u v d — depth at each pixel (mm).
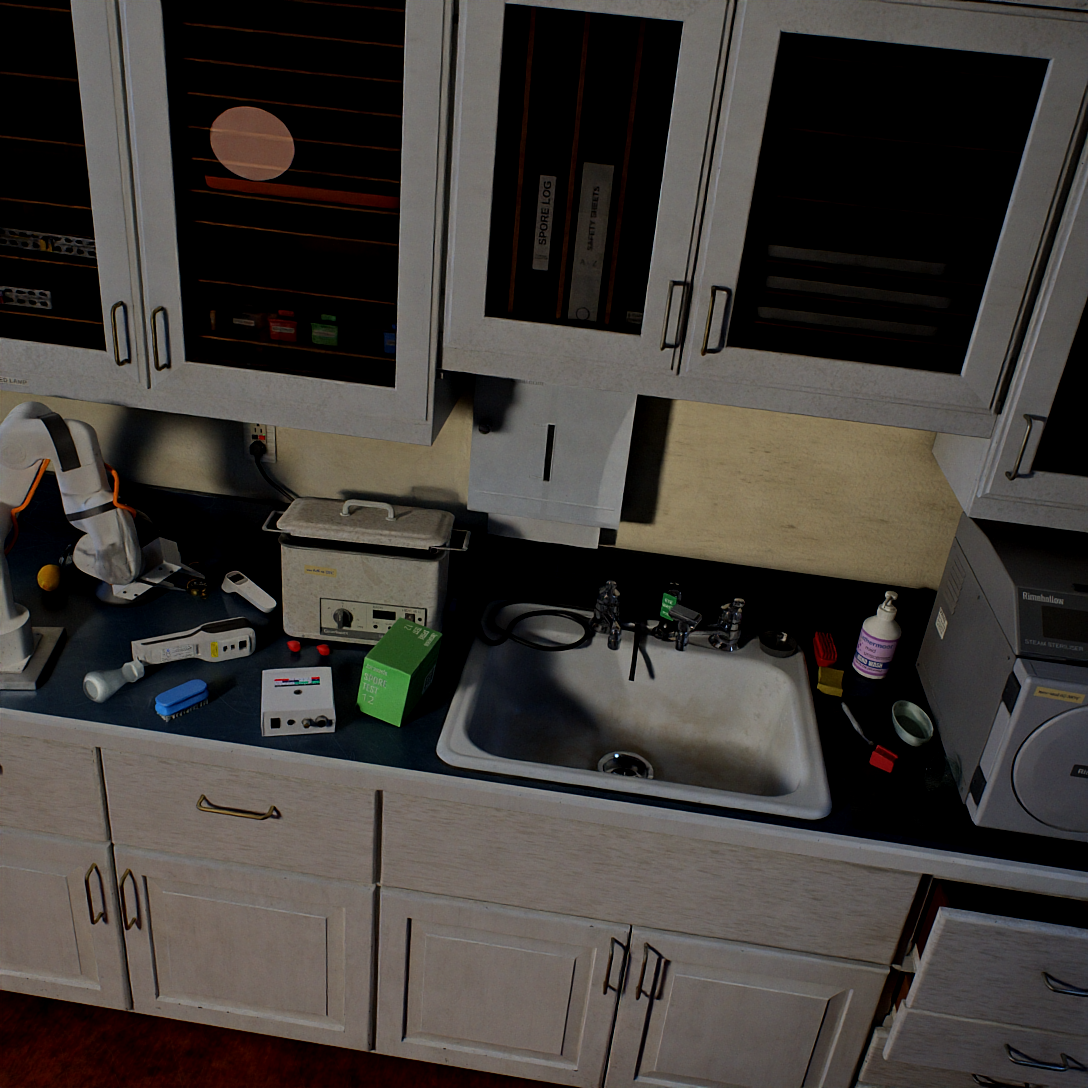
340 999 2114
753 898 1857
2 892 2079
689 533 2248
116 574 1866
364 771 1812
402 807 1858
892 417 1774
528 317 1806
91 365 1883
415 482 2271
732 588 2273
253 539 2361
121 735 1840
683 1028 2023
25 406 1847
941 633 2091
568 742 2220
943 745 1991
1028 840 1803
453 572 2338
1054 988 1711
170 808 1923
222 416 1921
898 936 1857
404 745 1877
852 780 1902
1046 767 1706
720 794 1812
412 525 2070
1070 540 1947
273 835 1923
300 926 2022
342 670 2060
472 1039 2109
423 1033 2125
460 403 2177
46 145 2033
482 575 2332
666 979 1977
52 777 1924
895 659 2278
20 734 1866
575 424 2056
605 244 1736
